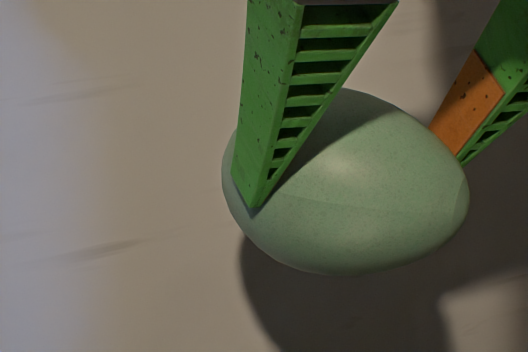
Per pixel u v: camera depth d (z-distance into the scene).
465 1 0.613
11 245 0.517
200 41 0.546
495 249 0.655
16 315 0.523
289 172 0.456
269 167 0.442
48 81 0.511
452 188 0.461
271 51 0.406
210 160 0.559
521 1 0.457
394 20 0.591
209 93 0.553
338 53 0.407
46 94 0.512
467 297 0.648
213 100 0.555
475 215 0.642
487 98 0.471
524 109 0.478
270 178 0.449
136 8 0.526
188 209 0.557
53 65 0.511
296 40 0.393
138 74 0.531
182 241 0.558
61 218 0.525
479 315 0.656
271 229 0.464
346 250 0.461
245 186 0.456
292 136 0.436
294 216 0.458
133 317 0.550
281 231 0.463
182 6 0.538
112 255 0.539
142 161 0.539
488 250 0.652
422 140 0.463
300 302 0.598
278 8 0.391
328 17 0.398
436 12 0.602
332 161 0.453
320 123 0.459
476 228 0.644
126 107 0.531
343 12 0.402
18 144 0.510
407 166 0.456
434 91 0.610
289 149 0.440
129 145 0.534
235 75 0.558
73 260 0.531
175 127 0.546
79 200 0.527
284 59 0.399
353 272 0.472
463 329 0.650
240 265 0.577
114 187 0.534
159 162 0.545
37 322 0.528
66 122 0.518
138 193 0.541
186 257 0.561
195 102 0.550
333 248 0.461
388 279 0.616
